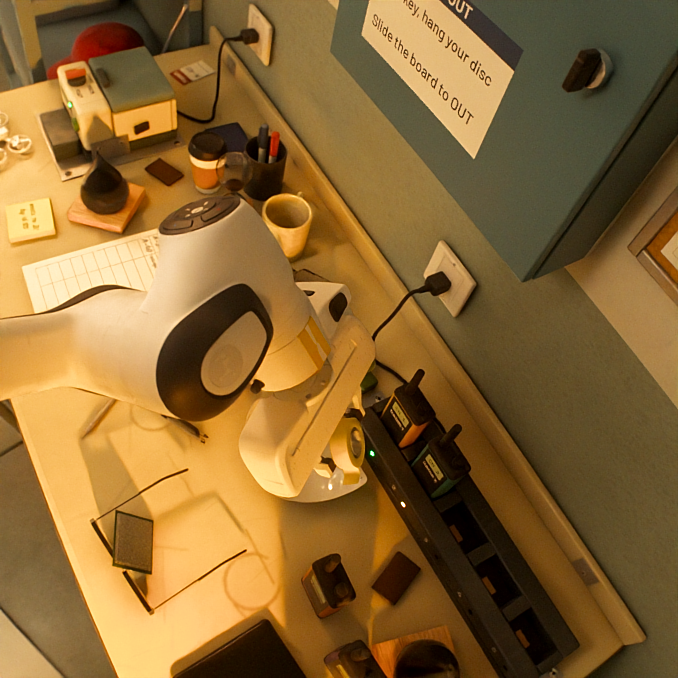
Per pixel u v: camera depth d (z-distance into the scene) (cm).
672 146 52.8
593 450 77.7
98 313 50.0
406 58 65.1
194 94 125.7
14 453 157.0
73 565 77.3
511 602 78.6
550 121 51.7
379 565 83.9
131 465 85.4
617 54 43.5
